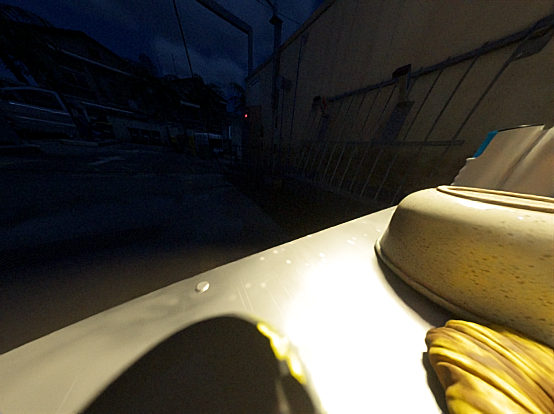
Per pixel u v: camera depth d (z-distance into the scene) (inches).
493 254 4.05
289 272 5.36
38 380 3.08
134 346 3.35
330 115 61.27
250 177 154.37
